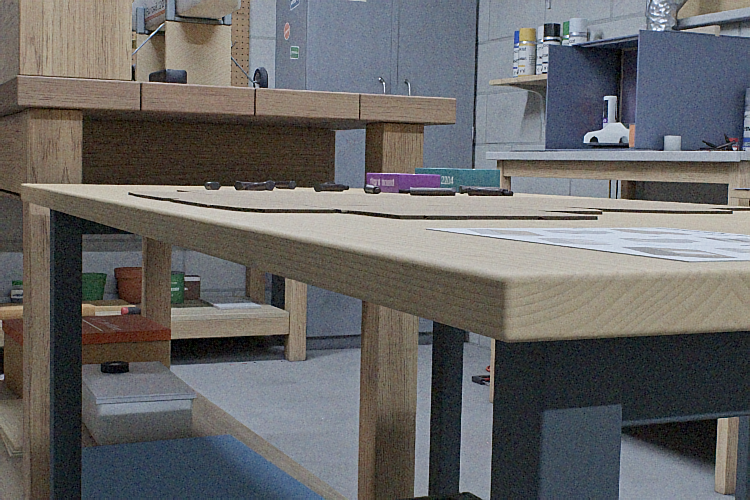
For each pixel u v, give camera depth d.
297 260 0.519
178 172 1.948
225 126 1.977
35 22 1.470
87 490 1.962
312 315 4.791
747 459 2.653
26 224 1.540
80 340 1.423
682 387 0.426
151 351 2.874
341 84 4.764
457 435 1.661
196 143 1.958
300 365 4.456
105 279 4.662
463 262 0.390
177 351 4.717
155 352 2.879
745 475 2.657
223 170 1.981
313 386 4.040
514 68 4.570
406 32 4.871
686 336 0.425
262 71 2.166
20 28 1.463
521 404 0.404
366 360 1.785
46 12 1.475
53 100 1.485
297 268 0.519
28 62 1.470
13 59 1.672
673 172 2.965
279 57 5.000
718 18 3.548
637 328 0.372
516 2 4.738
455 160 5.018
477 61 5.046
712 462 3.107
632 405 0.417
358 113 1.667
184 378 4.132
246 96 1.594
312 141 2.046
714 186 3.647
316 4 4.690
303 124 1.899
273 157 2.018
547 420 0.393
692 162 2.897
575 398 0.397
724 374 0.434
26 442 1.562
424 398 3.876
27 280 1.536
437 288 0.392
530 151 3.593
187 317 4.359
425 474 2.917
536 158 3.502
